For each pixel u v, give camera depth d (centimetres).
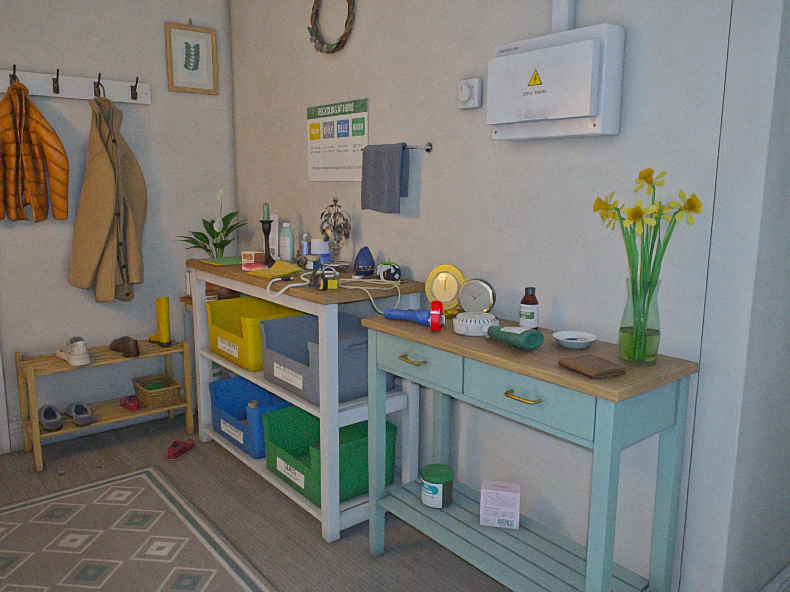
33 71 261.8
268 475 238.8
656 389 138.0
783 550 171.2
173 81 296.8
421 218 215.9
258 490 241.8
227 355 261.1
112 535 209.9
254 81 297.2
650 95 148.7
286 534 211.9
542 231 177.0
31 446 279.2
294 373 217.9
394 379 226.5
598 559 133.3
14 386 273.3
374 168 219.0
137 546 203.7
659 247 139.4
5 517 220.7
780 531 167.6
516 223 184.0
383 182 217.1
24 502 231.0
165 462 265.3
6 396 271.9
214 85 308.4
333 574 190.6
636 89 151.3
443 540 174.0
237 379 287.6
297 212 279.1
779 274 143.4
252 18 292.4
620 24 152.7
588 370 132.4
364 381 217.5
